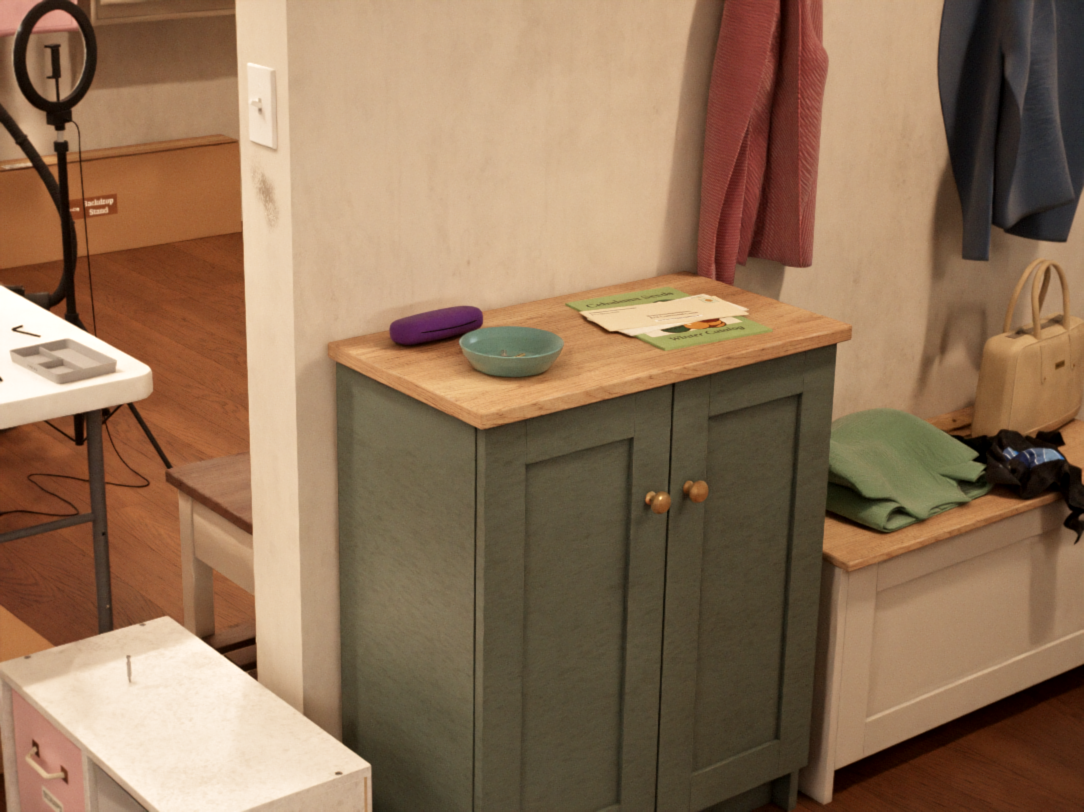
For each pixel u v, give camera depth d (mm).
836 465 3314
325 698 3081
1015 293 3635
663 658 2970
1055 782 3407
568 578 2809
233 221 6920
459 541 2724
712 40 3215
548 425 2695
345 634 3031
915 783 3395
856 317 3625
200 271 6445
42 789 3033
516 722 2811
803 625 3156
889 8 3457
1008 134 3529
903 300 3696
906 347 3739
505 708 2790
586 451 2764
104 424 5038
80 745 2841
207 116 6914
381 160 2872
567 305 3077
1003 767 3453
